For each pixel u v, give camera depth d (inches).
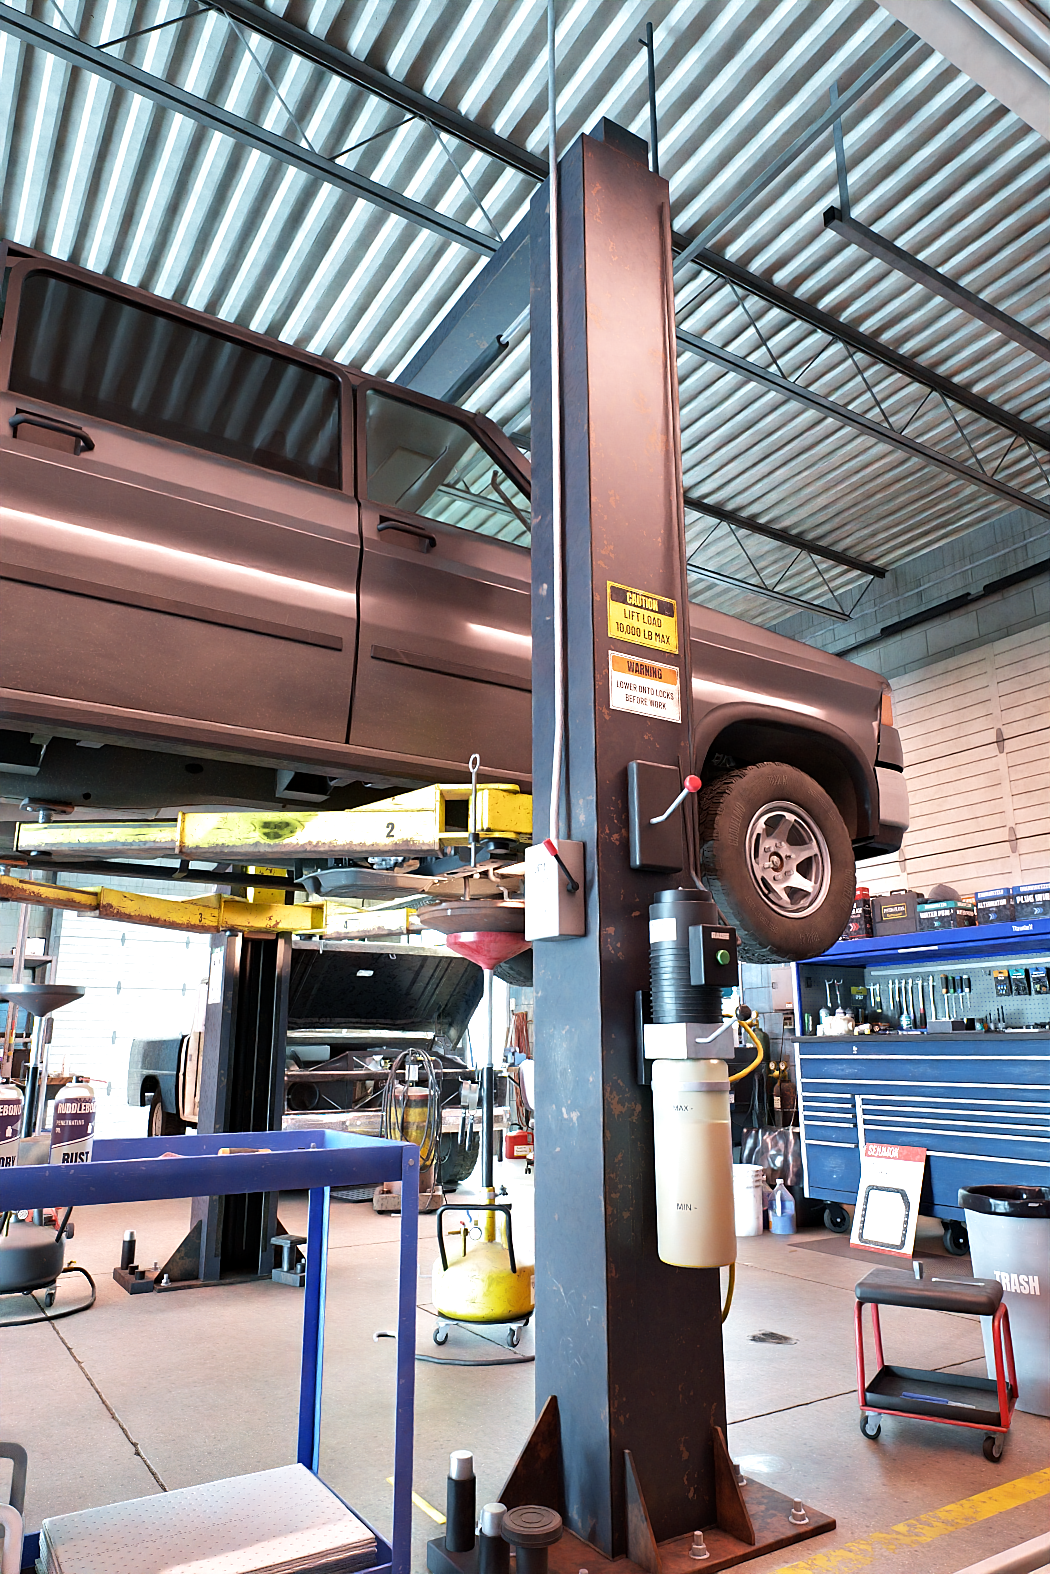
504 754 131.24
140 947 517.02
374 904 586.95
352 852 112.75
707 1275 94.76
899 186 166.64
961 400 218.76
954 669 274.34
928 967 249.86
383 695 122.55
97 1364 139.23
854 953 262.95
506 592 135.07
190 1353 144.15
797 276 187.94
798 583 311.83
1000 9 114.68
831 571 302.89
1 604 101.10
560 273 120.12
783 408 225.02
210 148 160.51
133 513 110.28
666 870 100.85
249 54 144.84
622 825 100.82
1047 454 242.00
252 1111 205.40
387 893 166.65
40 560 103.66
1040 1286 120.86
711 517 270.11
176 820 148.80
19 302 112.42
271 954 216.61
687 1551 85.13
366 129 155.98
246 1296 177.52
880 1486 99.51
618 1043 94.94
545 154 162.15
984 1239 126.09
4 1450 66.65
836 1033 243.04
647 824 100.27
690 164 163.14
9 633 101.29
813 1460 105.86
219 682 112.13
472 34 141.46
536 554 116.18
